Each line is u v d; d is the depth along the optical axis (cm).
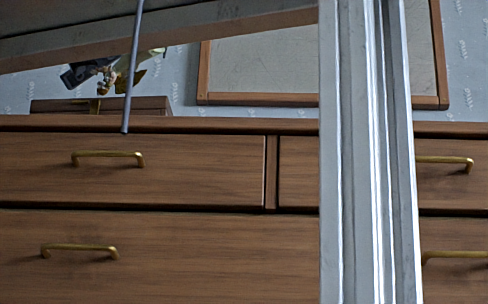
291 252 127.4
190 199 131.5
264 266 126.4
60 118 137.0
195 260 127.0
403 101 98.8
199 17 113.2
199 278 125.7
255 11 111.1
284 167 133.9
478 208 130.3
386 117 98.6
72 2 115.1
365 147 65.0
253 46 196.8
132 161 134.7
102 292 124.8
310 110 190.1
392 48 102.6
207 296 124.4
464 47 197.6
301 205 130.9
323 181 64.7
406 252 90.5
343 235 63.0
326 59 69.7
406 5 201.9
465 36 199.1
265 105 190.1
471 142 135.6
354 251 61.5
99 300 124.2
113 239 128.6
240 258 127.0
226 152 135.2
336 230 62.6
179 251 127.6
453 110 189.8
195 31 114.0
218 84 192.1
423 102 188.0
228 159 134.6
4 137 137.0
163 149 135.6
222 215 132.5
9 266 126.8
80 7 116.0
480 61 195.8
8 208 136.4
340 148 65.8
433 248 127.4
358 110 66.7
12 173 133.9
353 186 63.9
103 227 129.5
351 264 61.9
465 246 127.5
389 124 98.8
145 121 136.5
